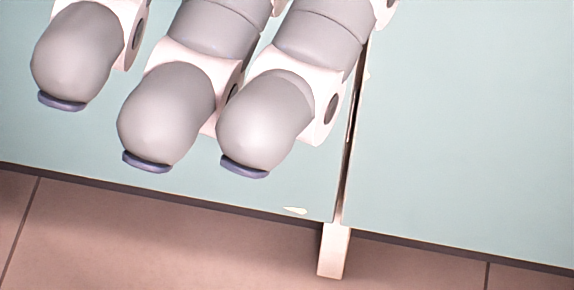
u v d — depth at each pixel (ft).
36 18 3.414
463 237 3.671
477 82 3.342
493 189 3.550
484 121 3.414
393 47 3.313
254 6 1.734
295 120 1.594
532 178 3.508
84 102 1.663
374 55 3.336
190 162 3.643
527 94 3.343
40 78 1.643
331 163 3.573
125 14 1.701
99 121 3.598
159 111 1.610
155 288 3.880
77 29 1.645
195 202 4.047
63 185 4.063
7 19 3.430
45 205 4.015
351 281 3.949
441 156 3.505
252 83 1.619
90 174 3.723
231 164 1.588
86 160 3.693
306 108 1.618
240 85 1.743
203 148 3.605
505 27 3.230
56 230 3.967
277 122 1.575
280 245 4.002
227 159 1.595
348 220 3.692
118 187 4.055
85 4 1.690
